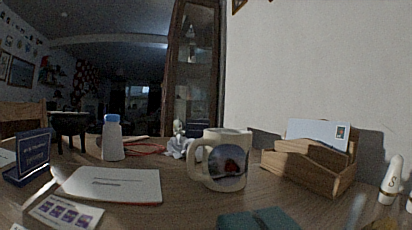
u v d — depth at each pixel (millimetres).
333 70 280
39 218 57
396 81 115
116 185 183
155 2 1603
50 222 64
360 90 211
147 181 216
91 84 4199
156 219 136
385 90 146
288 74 440
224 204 179
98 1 1288
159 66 4765
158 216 142
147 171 256
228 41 879
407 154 83
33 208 62
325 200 154
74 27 1699
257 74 606
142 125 3879
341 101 264
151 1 1569
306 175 209
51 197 100
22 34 794
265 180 255
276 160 286
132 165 290
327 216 118
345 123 193
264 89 563
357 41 196
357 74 214
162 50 3410
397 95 116
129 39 2429
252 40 632
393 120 128
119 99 6501
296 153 238
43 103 424
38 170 128
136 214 137
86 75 3709
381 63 146
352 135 197
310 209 143
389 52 118
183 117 2799
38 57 1516
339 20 228
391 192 72
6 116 173
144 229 115
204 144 212
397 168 75
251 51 644
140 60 4080
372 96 181
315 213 132
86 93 3771
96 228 93
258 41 589
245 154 216
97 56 3356
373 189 128
